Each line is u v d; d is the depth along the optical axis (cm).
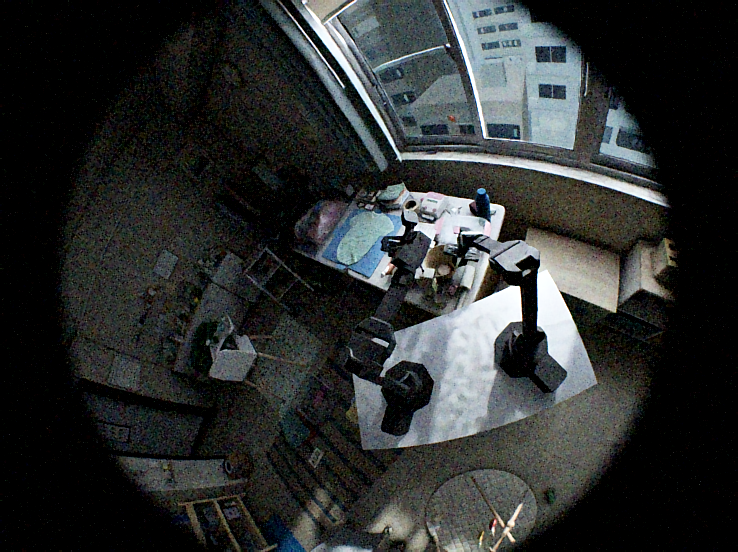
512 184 96.2
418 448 120.3
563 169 66.7
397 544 76.7
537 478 68.1
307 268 224.9
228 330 174.8
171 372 240.1
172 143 171.7
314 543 97.9
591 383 38.7
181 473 110.9
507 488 73.8
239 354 154.2
